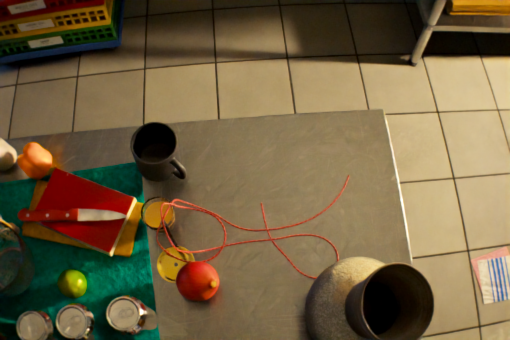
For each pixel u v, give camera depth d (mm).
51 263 913
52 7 1778
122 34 2203
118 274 907
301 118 1027
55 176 950
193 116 2044
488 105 2069
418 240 1852
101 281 902
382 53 2161
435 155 1980
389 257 922
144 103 2070
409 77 2115
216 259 923
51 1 1744
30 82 2120
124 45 2180
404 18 2237
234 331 874
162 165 905
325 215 953
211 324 879
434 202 1907
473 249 1837
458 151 1986
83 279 864
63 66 2145
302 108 2056
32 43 1959
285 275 912
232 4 2259
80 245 917
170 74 2119
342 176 981
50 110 2063
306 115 1030
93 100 2077
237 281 908
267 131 1017
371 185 974
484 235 1855
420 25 2224
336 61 2142
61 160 996
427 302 709
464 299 1764
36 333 746
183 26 2214
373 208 957
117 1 2047
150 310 824
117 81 2110
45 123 2040
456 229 1866
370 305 882
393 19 2233
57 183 945
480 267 1804
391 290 778
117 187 970
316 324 768
